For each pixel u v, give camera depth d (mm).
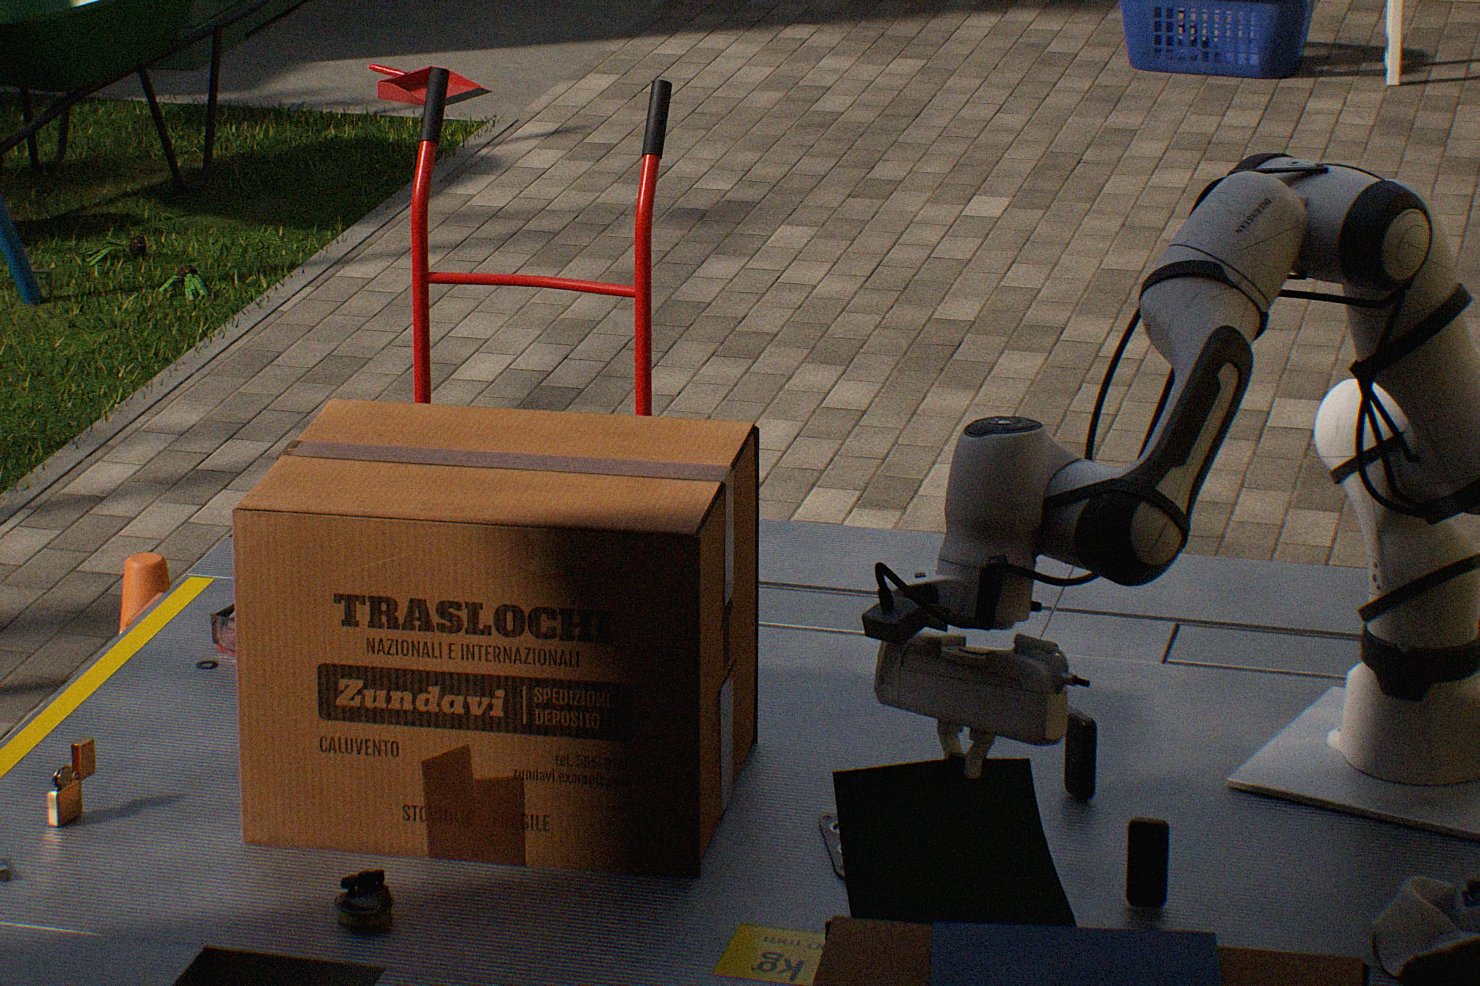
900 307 8737
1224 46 10944
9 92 10844
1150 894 3656
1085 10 11870
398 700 3744
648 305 5669
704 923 3639
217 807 3904
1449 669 3898
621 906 3675
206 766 4006
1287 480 7561
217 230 9344
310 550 3722
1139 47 11035
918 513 7382
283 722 3775
